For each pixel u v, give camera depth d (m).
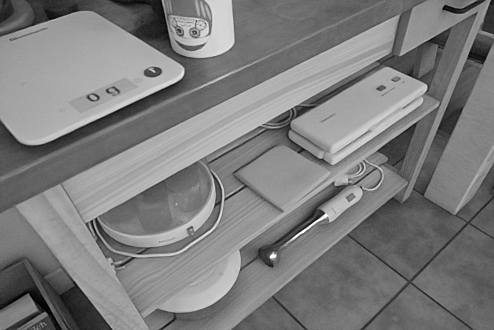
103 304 0.581
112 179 0.470
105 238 0.784
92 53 0.441
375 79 1.033
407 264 1.237
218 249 0.762
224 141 0.569
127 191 0.497
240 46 0.481
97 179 0.455
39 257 1.074
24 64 0.427
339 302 1.155
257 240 1.170
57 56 0.438
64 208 0.435
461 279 1.199
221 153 0.949
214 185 0.877
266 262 1.115
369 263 1.242
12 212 0.941
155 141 0.481
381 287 1.186
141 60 0.429
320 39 0.515
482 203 1.400
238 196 0.854
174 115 0.423
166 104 0.407
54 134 0.347
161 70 0.410
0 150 0.358
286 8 0.552
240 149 0.957
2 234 0.957
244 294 1.052
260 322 1.119
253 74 0.468
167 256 0.753
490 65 1.008
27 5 0.525
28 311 0.992
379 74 1.049
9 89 0.395
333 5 0.556
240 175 0.876
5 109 0.372
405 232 1.321
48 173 0.362
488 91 1.047
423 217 1.362
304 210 1.244
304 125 0.908
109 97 0.381
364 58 0.695
